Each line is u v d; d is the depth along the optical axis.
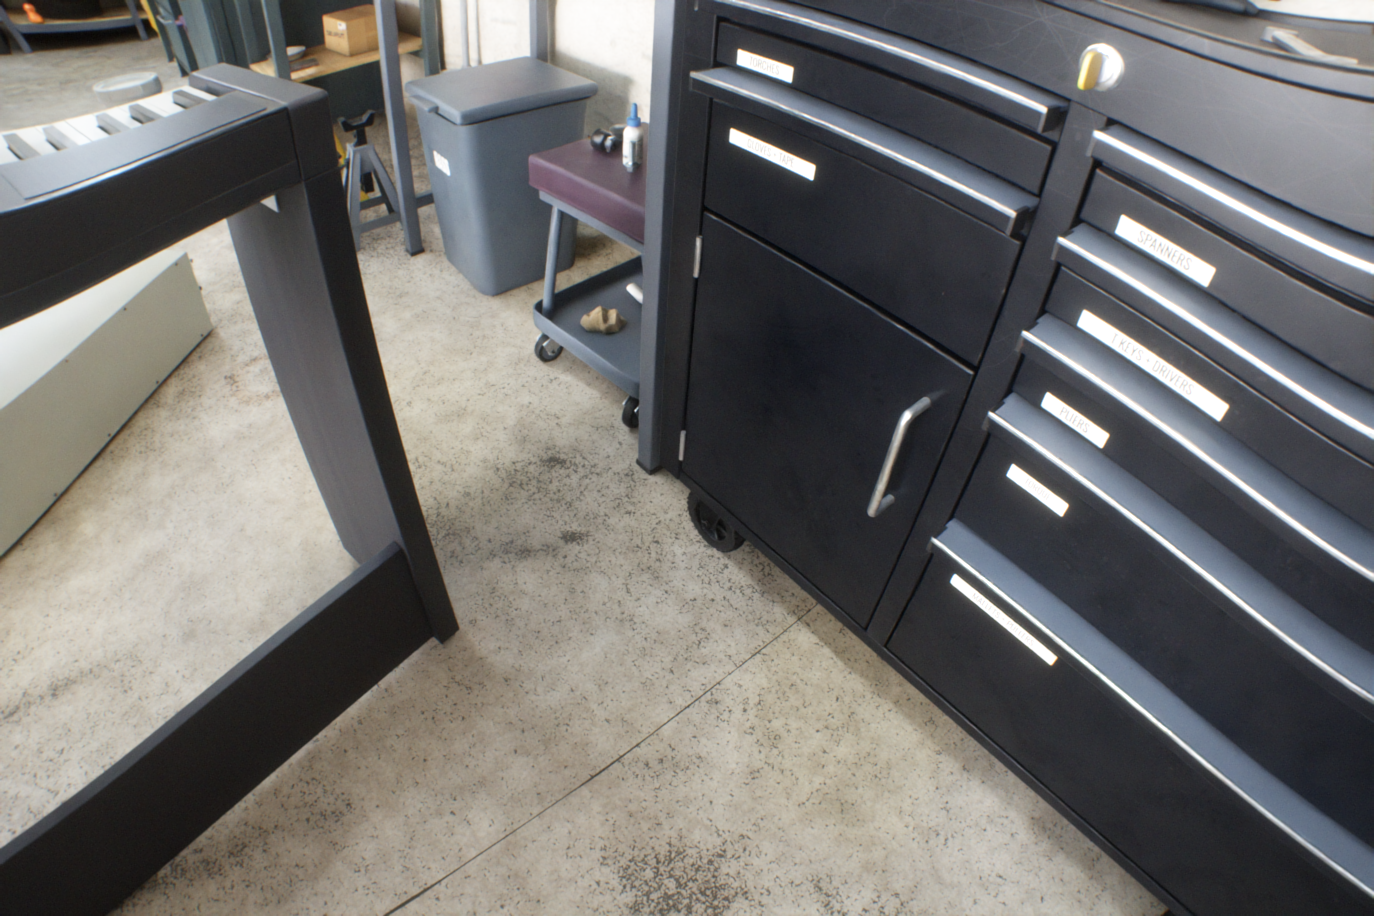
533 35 1.567
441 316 1.542
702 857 0.813
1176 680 0.536
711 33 0.621
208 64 2.156
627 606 1.064
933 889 0.785
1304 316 0.353
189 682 0.898
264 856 0.747
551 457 1.264
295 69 1.844
